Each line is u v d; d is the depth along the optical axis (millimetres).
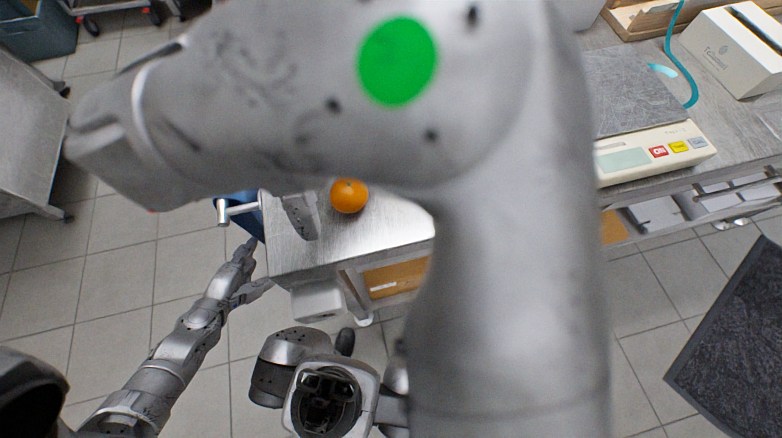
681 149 403
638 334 1194
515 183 76
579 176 76
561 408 72
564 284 73
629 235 1088
